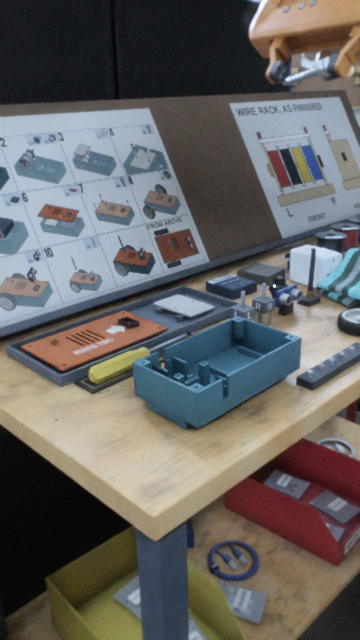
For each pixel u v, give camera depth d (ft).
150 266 3.166
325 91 4.699
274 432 1.884
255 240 3.741
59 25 3.291
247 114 4.008
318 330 2.642
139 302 2.921
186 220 3.413
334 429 5.654
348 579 3.977
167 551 1.793
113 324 2.648
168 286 3.257
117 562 3.911
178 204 3.405
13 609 4.177
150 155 3.367
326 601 3.797
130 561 3.998
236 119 3.922
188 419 1.876
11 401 2.105
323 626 4.449
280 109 4.258
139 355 2.314
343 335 2.585
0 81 3.136
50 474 4.098
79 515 4.406
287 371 2.149
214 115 3.799
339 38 2.010
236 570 4.050
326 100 4.671
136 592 3.811
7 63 3.137
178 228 3.359
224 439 1.853
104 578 3.867
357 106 11.372
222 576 3.971
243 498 4.472
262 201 3.879
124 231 3.117
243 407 2.033
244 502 4.479
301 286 3.210
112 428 1.926
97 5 3.426
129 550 3.959
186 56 3.999
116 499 1.650
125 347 2.492
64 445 1.841
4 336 2.569
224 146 3.783
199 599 3.619
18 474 3.899
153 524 1.543
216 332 2.285
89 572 3.755
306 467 4.902
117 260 3.043
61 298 2.789
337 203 4.406
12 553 4.037
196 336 2.205
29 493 4.007
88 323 2.665
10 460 3.823
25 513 4.028
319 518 4.028
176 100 3.615
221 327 2.299
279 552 4.196
